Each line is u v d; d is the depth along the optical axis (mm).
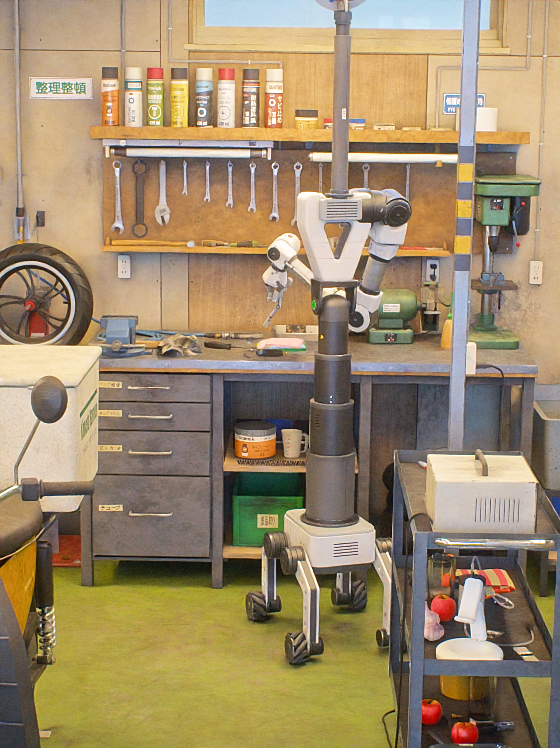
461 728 3899
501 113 5789
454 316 4275
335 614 5271
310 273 5078
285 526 5075
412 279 5917
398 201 4829
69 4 5737
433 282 5726
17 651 3139
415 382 5372
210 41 5784
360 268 5912
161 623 5162
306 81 5778
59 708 4457
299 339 5632
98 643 4973
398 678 4363
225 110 5637
